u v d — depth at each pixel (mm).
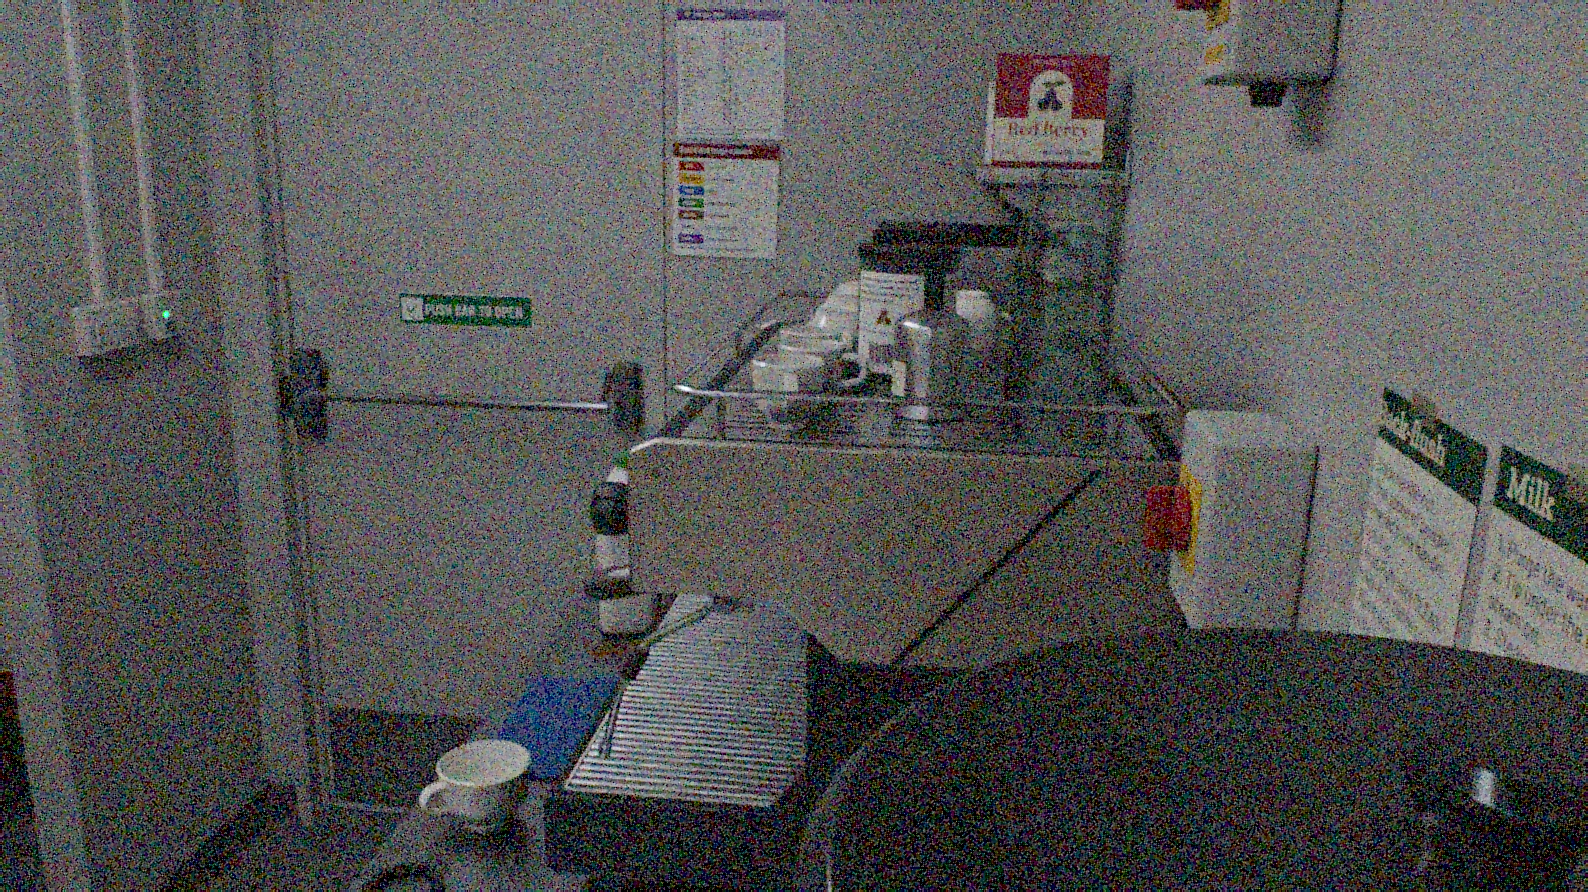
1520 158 524
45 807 2186
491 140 2472
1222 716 236
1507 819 168
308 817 2842
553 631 2725
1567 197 483
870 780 211
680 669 1319
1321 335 788
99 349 2147
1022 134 1648
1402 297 653
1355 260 730
